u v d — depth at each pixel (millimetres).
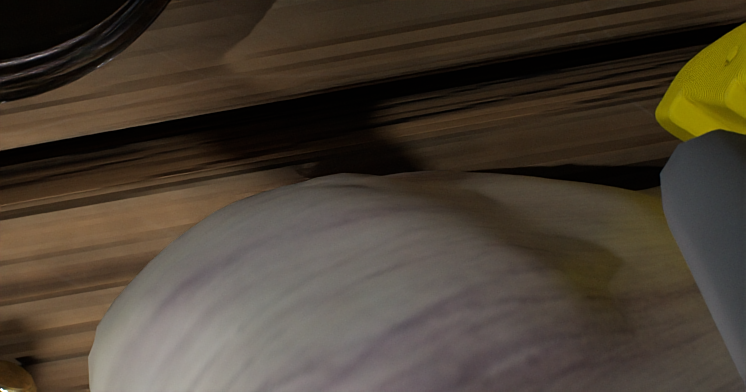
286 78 121
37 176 129
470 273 84
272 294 87
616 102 124
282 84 121
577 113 124
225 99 122
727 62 98
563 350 83
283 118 132
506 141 124
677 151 55
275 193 99
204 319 88
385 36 120
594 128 124
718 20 121
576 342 84
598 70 130
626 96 124
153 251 127
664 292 92
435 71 122
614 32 121
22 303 129
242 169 125
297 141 126
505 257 86
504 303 83
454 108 127
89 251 127
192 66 120
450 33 120
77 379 133
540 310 84
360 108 131
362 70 121
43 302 129
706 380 88
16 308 129
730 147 51
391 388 79
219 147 128
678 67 127
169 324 90
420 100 130
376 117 128
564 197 101
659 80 125
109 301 129
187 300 90
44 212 125
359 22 119
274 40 119
